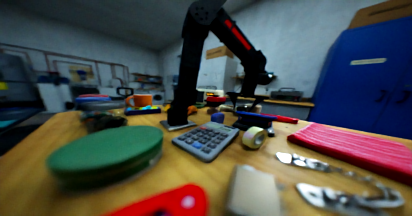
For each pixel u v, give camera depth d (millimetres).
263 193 89
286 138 255
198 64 266
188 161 155
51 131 224
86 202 94
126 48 3473
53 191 102
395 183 135
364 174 148
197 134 221
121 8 1991
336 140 238
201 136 213
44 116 2136
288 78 1522
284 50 1507
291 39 1439
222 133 229
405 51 721
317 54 1295
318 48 1283
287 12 1427
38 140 188
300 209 98
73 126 256
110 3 1883
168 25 2450
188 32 236
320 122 1053
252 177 105
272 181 101
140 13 2099
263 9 1608
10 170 123
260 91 1808
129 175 116
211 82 1959
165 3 1815
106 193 103
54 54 2516
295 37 1409
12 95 1999
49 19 2364
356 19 860
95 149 118
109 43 3154
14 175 117
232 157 170
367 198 104
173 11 1994
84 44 2812
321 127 326
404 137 767
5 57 1888
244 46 312
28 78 2188
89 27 2728
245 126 292
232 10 1889
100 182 102
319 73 1307
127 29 2723
